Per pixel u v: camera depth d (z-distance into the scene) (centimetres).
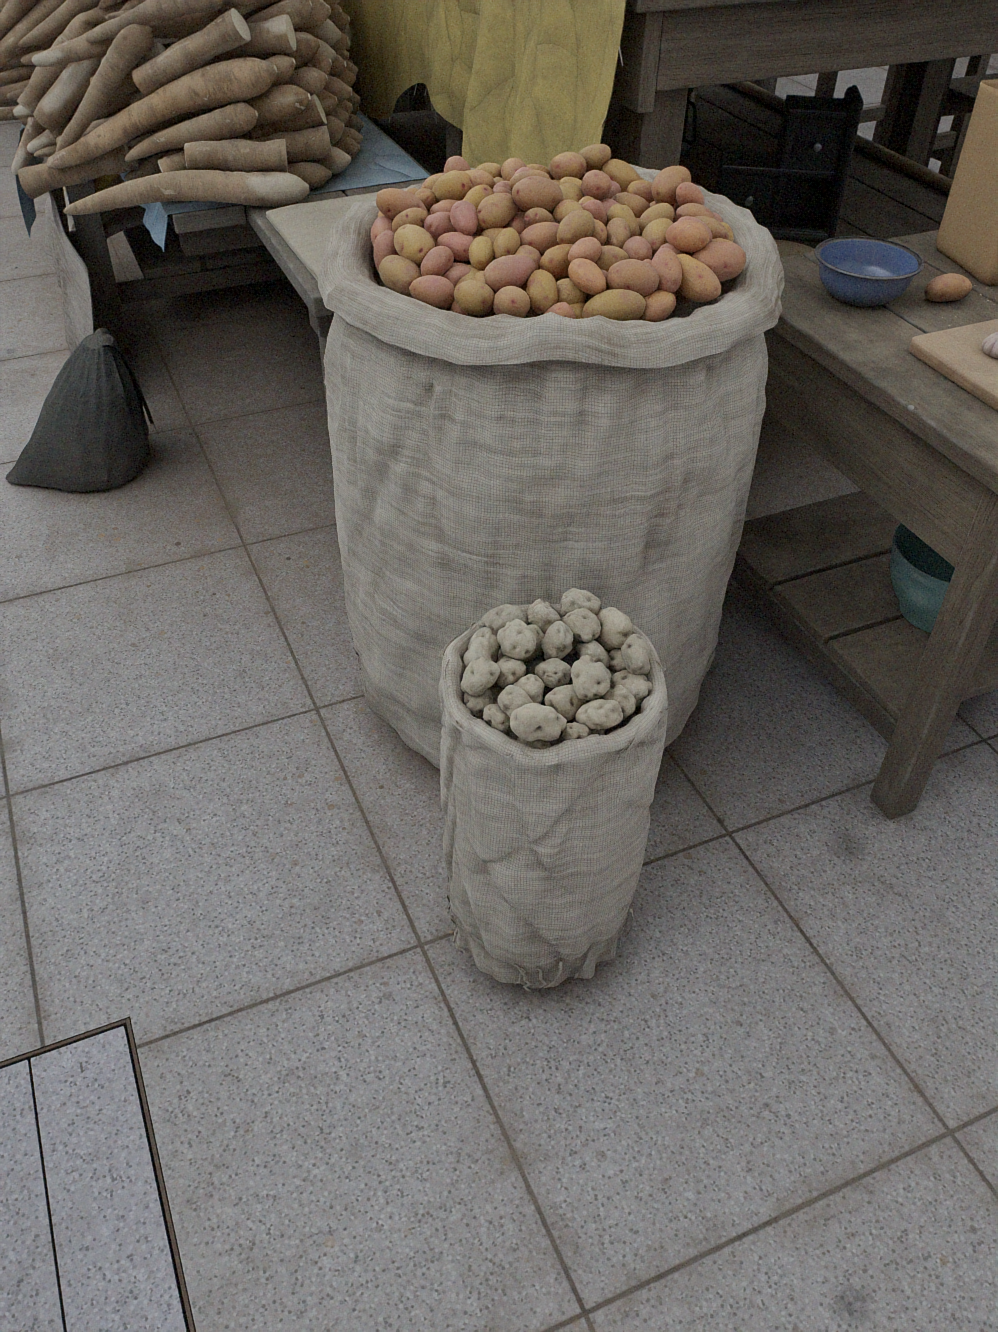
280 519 180.2
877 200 208.7
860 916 124.3
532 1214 99.9
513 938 106.9
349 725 145.6
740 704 149.4
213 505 182.9
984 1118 107.0
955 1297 95.1
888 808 133.9
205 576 168.8
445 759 98.6
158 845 130.6
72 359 179.2
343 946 120.6
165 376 215.5
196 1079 109.1
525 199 104.2
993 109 125.9
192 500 183.9
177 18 159.5
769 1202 100.9
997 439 105.9
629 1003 115.9
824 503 160.8
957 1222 99.7
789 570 148.8
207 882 126.7
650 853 130.5
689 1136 105.4
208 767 139.8
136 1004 115.1
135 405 182.8
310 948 120.4
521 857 98.5
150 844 130.6
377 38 189.7
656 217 108.3
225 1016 114.2
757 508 184.1
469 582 110.9
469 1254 97.3
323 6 165.8
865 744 144.1
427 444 104.1
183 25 160.1
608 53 125.0
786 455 196.6
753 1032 113.6
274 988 116.7
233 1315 93.5
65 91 168.8
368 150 181.2
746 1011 115.3
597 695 92.1
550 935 106.3
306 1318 93.4
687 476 105.6
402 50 179.8
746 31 128.2
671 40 125.3
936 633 117.7
